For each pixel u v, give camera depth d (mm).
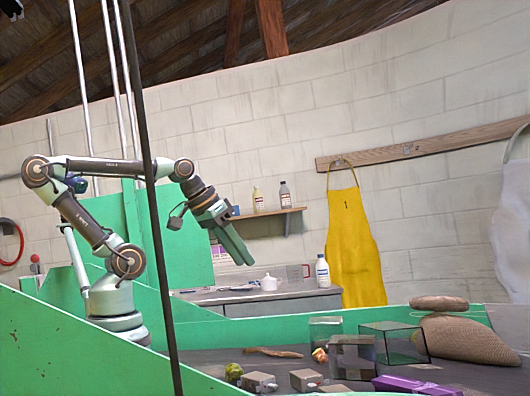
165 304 515
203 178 2976
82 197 3280
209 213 830
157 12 4285
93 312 828
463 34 2501
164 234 1325
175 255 1317
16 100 4766
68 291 1347
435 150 2507
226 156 2920
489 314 1003
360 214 2614
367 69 2610
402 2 7131
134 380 667
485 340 840
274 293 2339
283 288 2477
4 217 3365
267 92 2812
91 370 691
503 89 2462
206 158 2964
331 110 2684
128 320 795
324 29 6726
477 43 2488
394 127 2576
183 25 4778
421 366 839
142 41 4358
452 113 2503
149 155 516
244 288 2581
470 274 2502
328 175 2709
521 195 2410
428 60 2531
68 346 703
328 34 6710
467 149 2489
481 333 842
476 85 2483
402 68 2560
